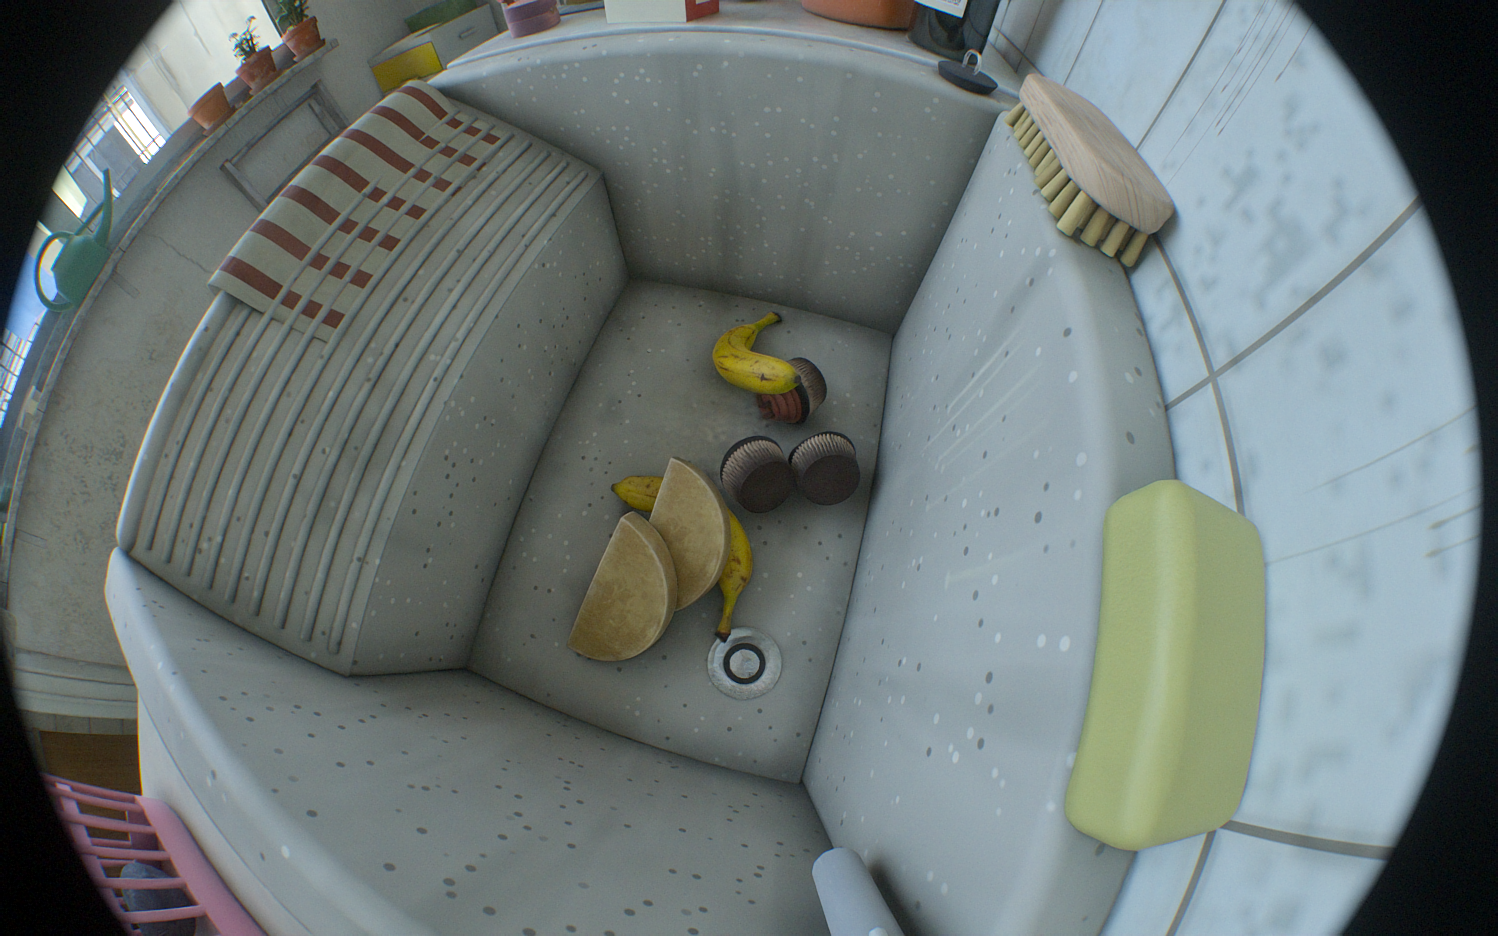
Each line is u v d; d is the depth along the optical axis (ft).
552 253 1.070
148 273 0.930
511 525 1.297
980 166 0.752
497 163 0.932
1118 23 0.278
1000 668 0.417
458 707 0.846
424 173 0.801
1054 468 0.413
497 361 1.010
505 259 0.955
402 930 0.197
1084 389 0.376
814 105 0.796
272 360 0.597
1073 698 0.285
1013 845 0.265
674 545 1.125
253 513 0.560
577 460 1.387
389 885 0.242
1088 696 0.273
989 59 0.784
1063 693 0.299
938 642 0.601
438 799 0.457
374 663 0.747
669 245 1.421
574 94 0.849
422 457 0.832
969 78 0.592
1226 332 0.267
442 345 0.860
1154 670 0.192
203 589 0.462
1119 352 0.374
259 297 0.548
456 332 0.880
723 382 1.476
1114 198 0.340
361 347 0.732
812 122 0.846
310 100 1.628
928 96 0.675
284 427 0.616
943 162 0.834
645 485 1.243
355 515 0.722
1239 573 0.189
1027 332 0.519
